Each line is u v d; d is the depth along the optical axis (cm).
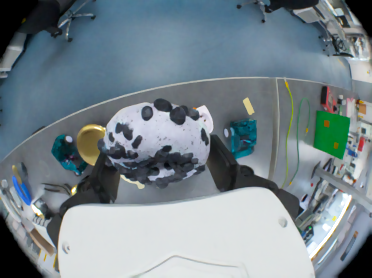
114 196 7.7
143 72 95.9
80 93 85.3
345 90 54.2
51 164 22.2
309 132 42.1
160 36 89.2
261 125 33.7
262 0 88.8
